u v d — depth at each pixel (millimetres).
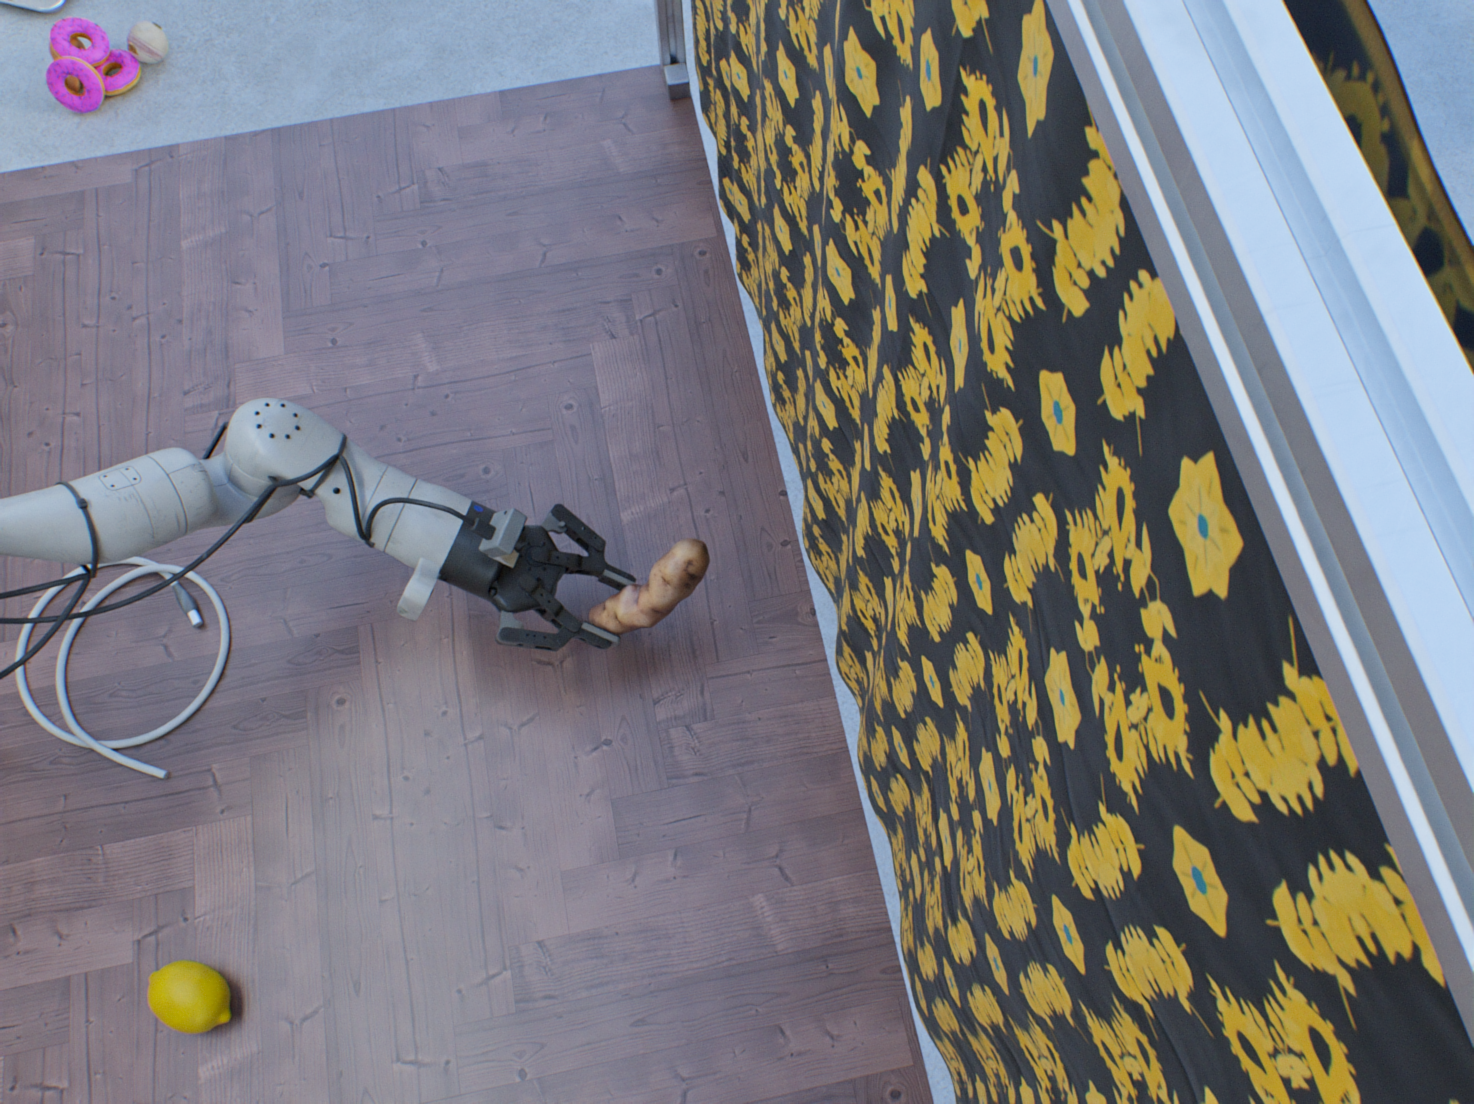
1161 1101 477
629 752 1122
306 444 982
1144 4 229
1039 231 406
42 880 1081
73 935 1062
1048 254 405
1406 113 219
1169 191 234
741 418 1260
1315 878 301
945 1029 924
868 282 720
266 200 1379
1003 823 606
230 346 1302
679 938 1056
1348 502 189
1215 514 318
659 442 1250
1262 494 214
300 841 1093
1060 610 473
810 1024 1027
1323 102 219
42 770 1121
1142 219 241
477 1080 1013
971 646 635
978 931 703
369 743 1128
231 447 971
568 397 1272
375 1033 1028
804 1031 1025
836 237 740
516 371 1286
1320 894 300
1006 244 443
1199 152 215
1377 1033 296
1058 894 523
